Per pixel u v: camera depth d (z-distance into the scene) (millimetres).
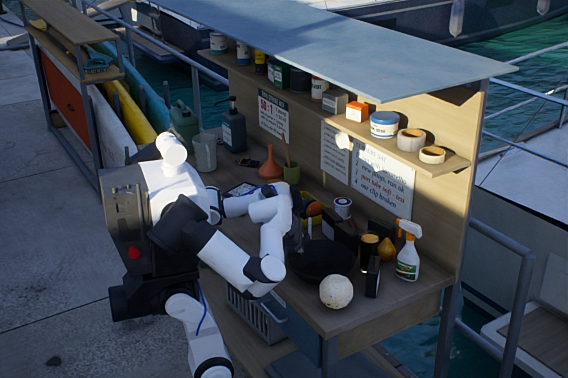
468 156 2037
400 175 2358
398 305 2133
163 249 1621
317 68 1901
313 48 2110
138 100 4705
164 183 1778
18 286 3692
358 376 2745
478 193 3630
